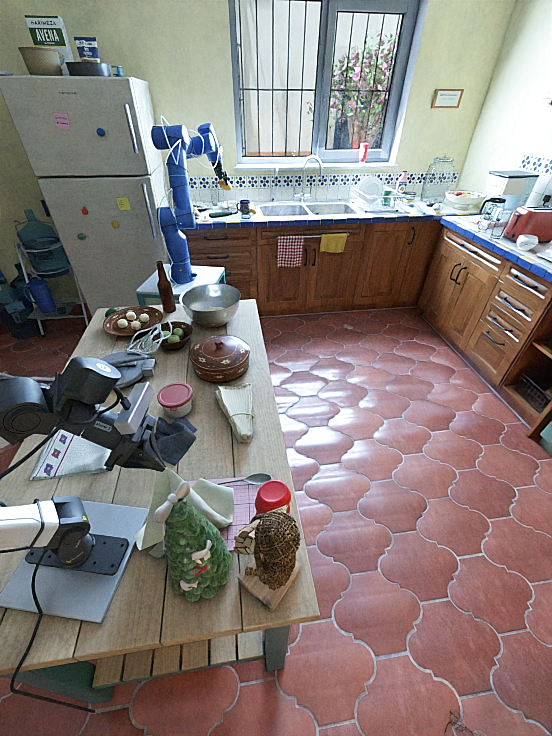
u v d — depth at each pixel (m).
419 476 1.791
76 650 0.577
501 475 1.798
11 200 2.660
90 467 0.852
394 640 1.245
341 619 1.295
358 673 1.172
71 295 3.229
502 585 1.388
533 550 1.498
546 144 2.194
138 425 0.487
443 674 1.172
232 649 1.047
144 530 0.726
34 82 1.755
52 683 0.838
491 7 2.322
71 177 2.062
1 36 2.092
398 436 2.005
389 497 1.695
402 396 2.282
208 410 1.025
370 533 1.553
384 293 3.047
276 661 1.074
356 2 2.285
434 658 1.205
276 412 1.020
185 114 2.465
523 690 1.141
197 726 1.071
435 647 1.229
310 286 2.888
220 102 2.449
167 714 1.092
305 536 1.541
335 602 1.341
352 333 2.894
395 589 1.375
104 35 2.151
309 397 2.265
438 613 1.311
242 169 2.724
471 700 1.121
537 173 2.262
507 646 1.233
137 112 1.905
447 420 2.108
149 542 0.677
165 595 0.642
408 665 1.190
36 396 0.456
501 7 2.329
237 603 0.632
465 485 1.750
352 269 2.840
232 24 2.285
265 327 2.964
